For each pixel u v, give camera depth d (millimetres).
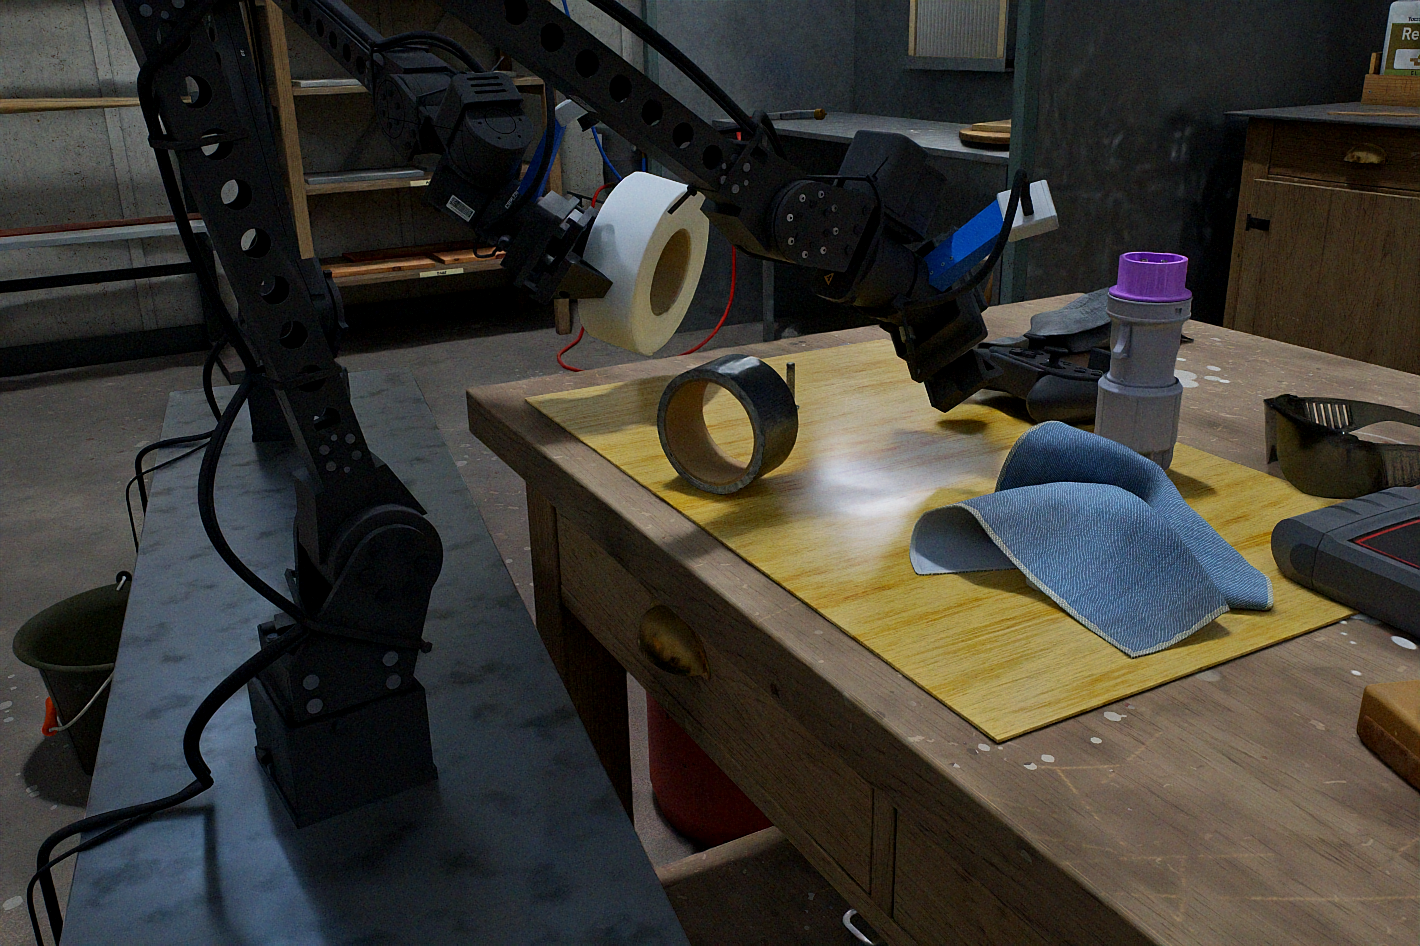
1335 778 561
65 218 4235
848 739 647
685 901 1332
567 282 1022
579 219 1035
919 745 593
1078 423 1039
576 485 952
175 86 613
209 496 685
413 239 4817
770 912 1313
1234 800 547
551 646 1221
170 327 4498
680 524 857
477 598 1025
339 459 714
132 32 604
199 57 615
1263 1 2938
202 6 601
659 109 800
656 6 4224
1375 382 1144
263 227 655
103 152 4230
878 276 889
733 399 1124
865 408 1090
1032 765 575
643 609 993
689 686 937
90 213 4266
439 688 888
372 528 721
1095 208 2878
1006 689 634
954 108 4216
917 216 893
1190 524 727
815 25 4557
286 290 700
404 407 1539
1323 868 503
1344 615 703
